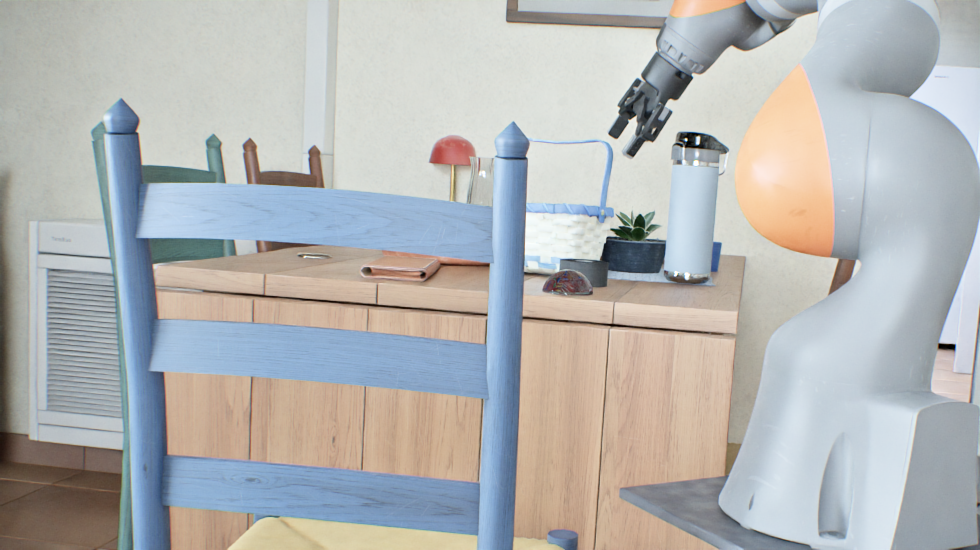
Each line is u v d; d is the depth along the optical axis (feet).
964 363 19.321
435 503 3.386
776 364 3.594
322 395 5.051
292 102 9.503
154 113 9.716
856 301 3.468
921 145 3.338
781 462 3.505
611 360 4.817
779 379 3.571
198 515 5.223
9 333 10.196
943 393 17.274
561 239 5.797
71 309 9.363
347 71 9.393
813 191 3.398
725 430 4.773
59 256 9.273
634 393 4.818
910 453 3.262
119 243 3.274
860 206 3.371
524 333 4.865
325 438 5.074
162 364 3.380
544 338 4.853
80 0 9.703
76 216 9.951
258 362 3.294
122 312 3.355
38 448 10.251
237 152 9.635
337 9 9.303
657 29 8.940
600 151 9.129
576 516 4.925
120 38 9.685
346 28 9.350
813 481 3.431
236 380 5.111
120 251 3.282
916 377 3.471
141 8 9.621
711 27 5.453
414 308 5.350
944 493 3.370
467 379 3.280
